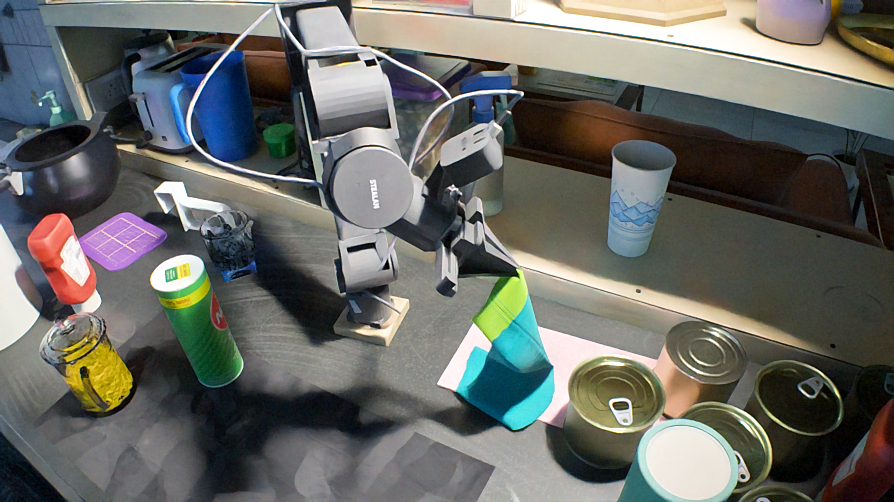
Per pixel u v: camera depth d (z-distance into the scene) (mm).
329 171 440
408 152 872
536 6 656
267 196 1036
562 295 815
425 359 754
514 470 615
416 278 888
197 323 656
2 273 768
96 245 1003
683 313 725
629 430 551
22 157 1101
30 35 1249
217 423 680
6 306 779
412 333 794
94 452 643
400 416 682
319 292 872
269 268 926
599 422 566
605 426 562
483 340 771
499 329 575
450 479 609
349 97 453
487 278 872
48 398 714
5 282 775
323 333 802
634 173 729
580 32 583
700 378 598
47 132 1121
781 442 555
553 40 603
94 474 618
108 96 1260
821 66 486
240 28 824
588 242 857
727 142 1109
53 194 1007
